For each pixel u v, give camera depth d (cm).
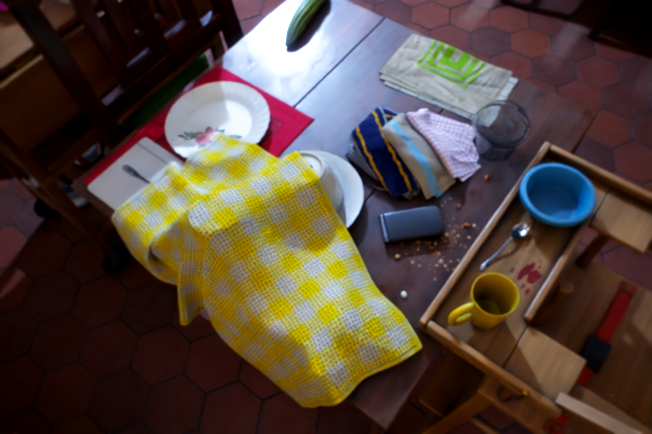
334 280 79.6
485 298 80.6
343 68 109.8
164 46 114.9
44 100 114.1
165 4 110.5
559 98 102.8
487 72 106.6
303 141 100.6
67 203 138.5
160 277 96.8
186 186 92.3
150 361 156.7
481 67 107.3
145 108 150.4
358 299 78.3
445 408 113.9
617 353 94.7
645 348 94.9
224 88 106.1
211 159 96.3
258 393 150.4
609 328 96.5
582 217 82.7
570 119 100.1
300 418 146.5
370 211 92.0
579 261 102.6
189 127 102.8
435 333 77.5
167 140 99.5
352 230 90.3
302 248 83.1
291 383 87.0
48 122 117.7
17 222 184.0
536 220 87.7
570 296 100.6
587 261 100.9
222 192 80.5
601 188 90.1
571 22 220.6
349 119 102.8
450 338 76.3
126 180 96.7
